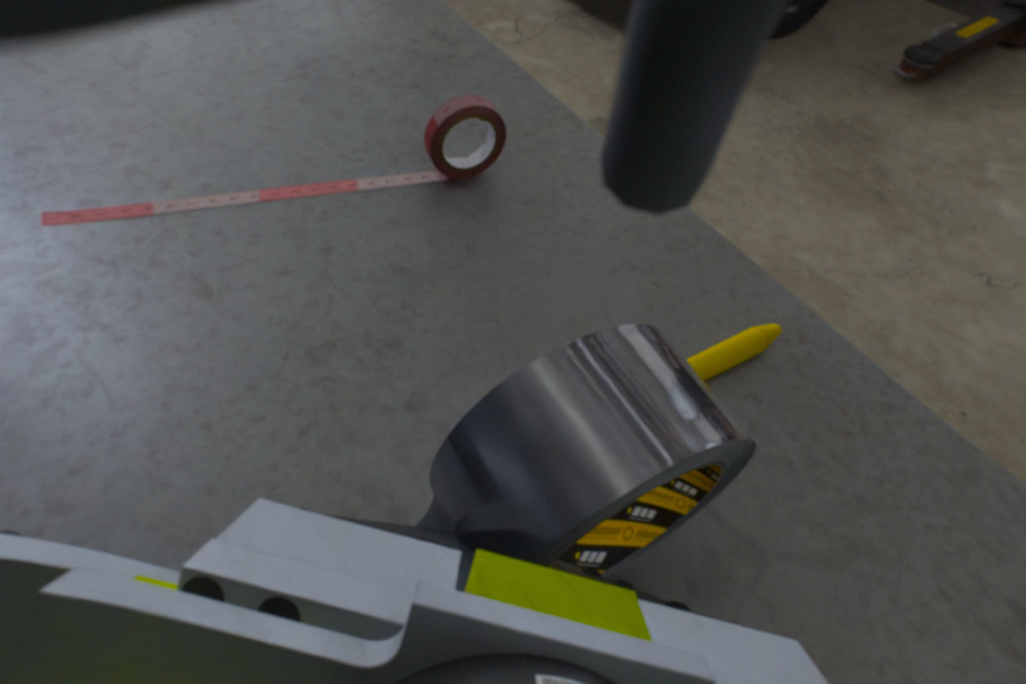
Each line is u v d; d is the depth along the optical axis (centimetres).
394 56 42.5
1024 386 157.6
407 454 25.1
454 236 33.0
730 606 23.2
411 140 37.3
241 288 29.1
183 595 9.2
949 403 151.2
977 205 202.8
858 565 24.8
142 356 26.2
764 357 30.7
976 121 234.5
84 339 26.4
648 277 33.0
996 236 193.9
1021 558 26.0
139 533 22.0
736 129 211.5
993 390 155.6
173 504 22.8
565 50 228.0
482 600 9.2
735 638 12.6
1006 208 203.3
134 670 8.8
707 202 185.8
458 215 34.0
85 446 23.6
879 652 22.9
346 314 29.0
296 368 26.9
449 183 35.5
